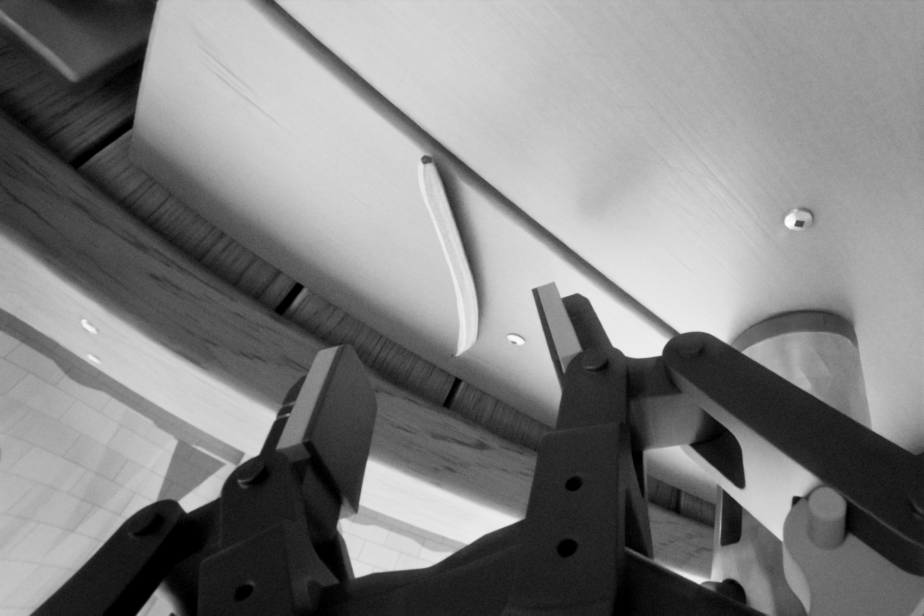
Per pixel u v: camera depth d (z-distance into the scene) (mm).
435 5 96
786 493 66
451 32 100
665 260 142
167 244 147
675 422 87
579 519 53
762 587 97
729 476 81
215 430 208
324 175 136
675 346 90
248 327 158
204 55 111
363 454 95
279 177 139
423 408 198
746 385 78
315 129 124
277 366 160
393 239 152
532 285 159
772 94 102
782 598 92
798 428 67
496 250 149
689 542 279
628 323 168
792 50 95
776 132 108
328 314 199
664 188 123
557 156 120
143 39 147
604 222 134
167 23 105
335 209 146
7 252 111
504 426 243
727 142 111
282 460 69
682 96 105
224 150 135
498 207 136
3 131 113
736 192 121
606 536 50
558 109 111
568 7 94
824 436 65
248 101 120
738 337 162
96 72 132
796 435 66
